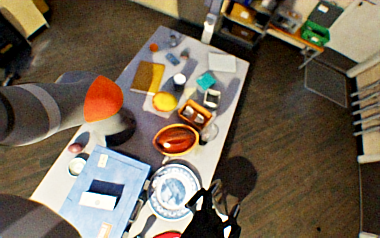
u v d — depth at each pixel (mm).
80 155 790
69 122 393
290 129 2019
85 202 556
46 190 706
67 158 775
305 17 2189
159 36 1185
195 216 316
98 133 727
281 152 1874
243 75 1152
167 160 845
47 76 1824
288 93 2254
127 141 853
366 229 1573
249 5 1915
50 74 1840
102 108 474
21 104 264
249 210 1571
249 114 2016
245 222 1522
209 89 988
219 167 1703
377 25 1925
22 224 155
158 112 944
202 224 308
